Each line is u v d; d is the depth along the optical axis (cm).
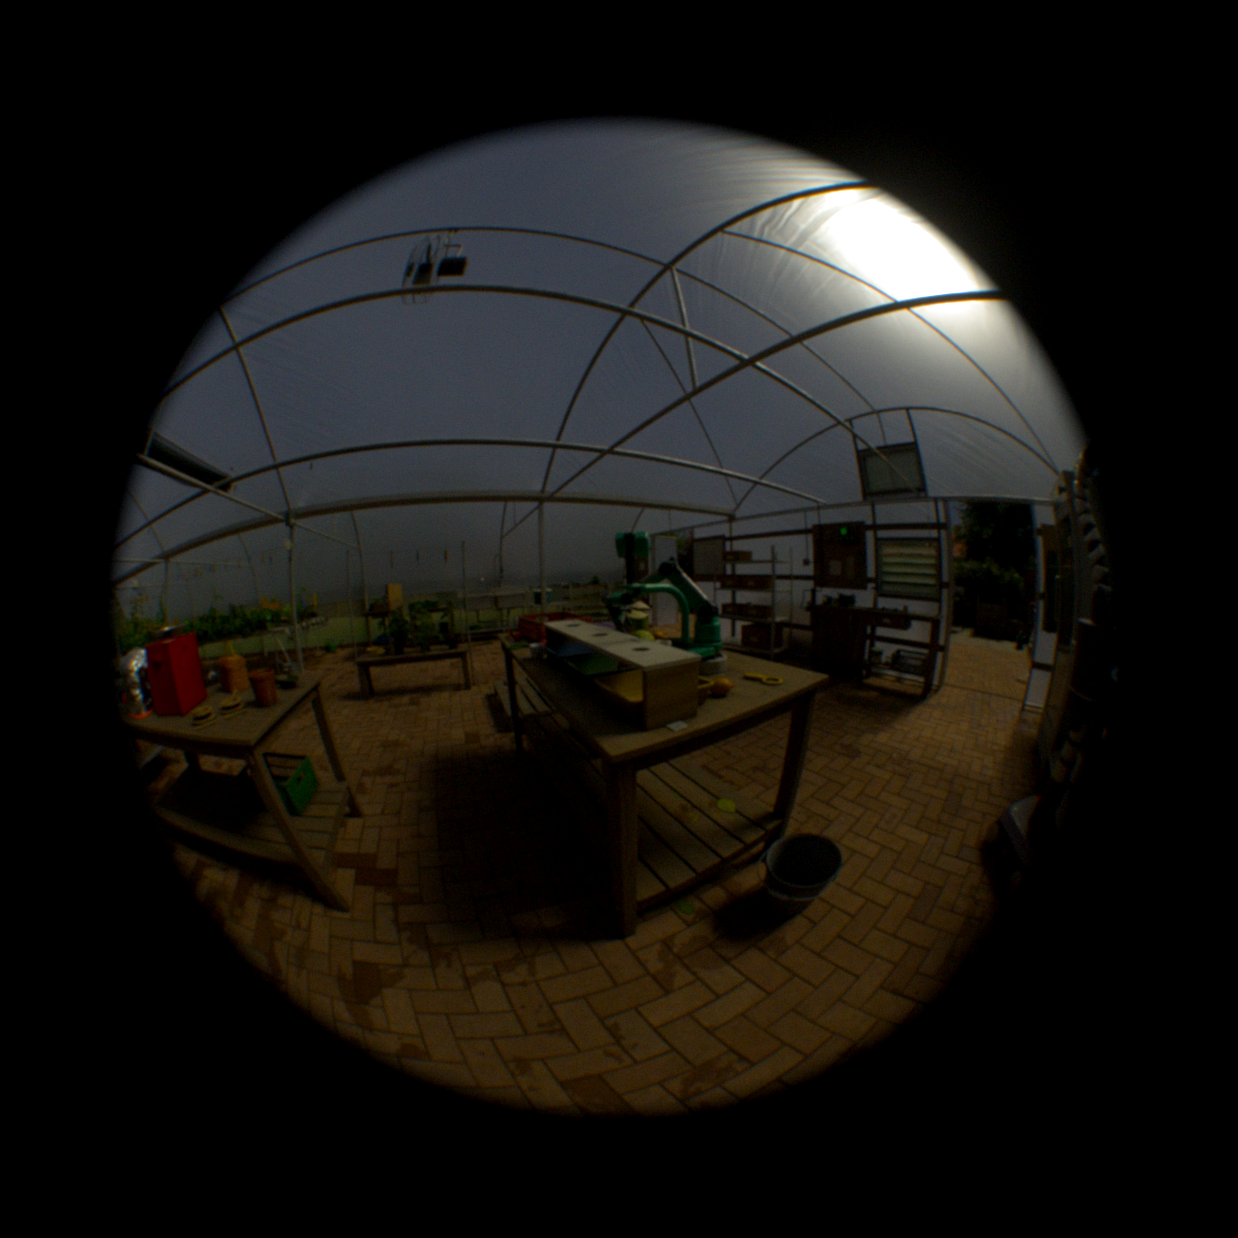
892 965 25.2
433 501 311.6
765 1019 28.5
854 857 89.1
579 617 189.2
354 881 75.0
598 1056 22.5
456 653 331.0
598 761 159.3
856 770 152.4
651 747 64.5
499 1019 33.4
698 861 88.3
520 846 122.8
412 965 45.6
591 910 88.3
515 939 71.1
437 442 166.0
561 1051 23.6
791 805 102.8
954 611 583.2
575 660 113.5
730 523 499.8
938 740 149.4
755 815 107.7
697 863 87.4
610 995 49.3
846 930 53.7
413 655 306.4
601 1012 41.9
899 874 66.8
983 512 649.2
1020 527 489.7
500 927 75.6
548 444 197.1
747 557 443.0
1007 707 137.9
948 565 213.4
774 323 155.1
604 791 133.4
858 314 48.9
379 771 166.3
